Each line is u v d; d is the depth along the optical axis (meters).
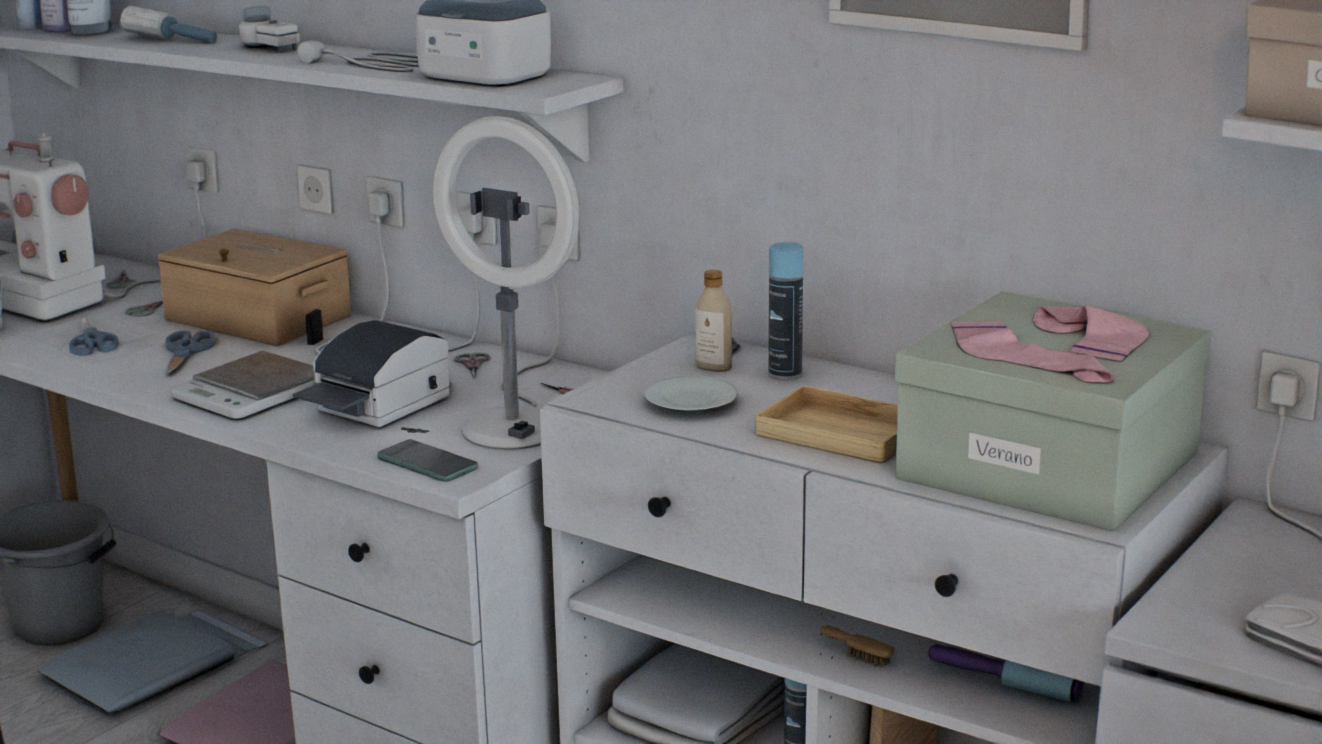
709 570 2.625
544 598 2.880
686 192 2.981
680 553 2.648
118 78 3.734
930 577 2.410
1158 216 2.524
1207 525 2.527
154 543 4.089
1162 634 2.180
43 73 3.881
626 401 2.741
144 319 3.468
